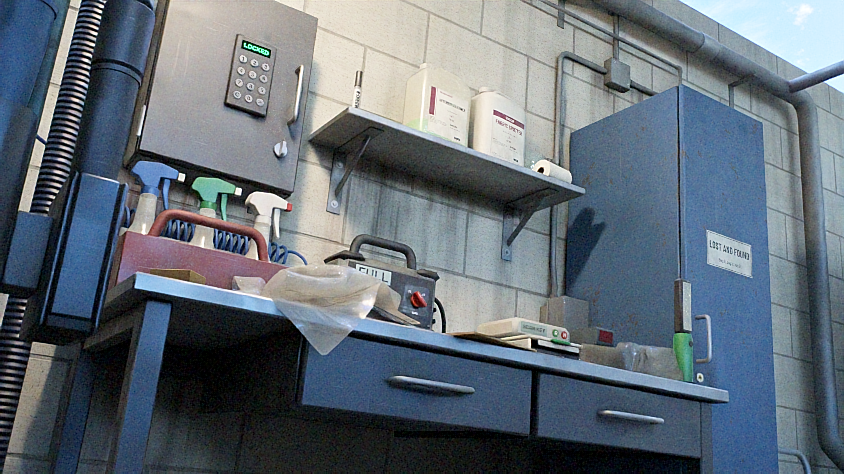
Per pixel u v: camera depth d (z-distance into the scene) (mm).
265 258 1638
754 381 2169
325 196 2114
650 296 2189
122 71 886
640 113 2390
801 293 3247
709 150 2274
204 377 1756
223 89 1859
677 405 1793
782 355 3088
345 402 1342
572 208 2556
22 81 770
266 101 1899
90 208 799
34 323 762
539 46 2690
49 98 1776
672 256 2155
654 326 2152
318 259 2064
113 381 1728
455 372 1478
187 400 1806
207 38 1864
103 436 1694
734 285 2208
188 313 1322
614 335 2270
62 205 794
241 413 1869
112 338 1407
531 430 1593
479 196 2408
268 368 1437
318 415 1621
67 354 1689
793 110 3504
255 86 1891
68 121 1295
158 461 1745
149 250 1388
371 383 1377
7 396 1174
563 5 2794
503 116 2282
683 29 2977
